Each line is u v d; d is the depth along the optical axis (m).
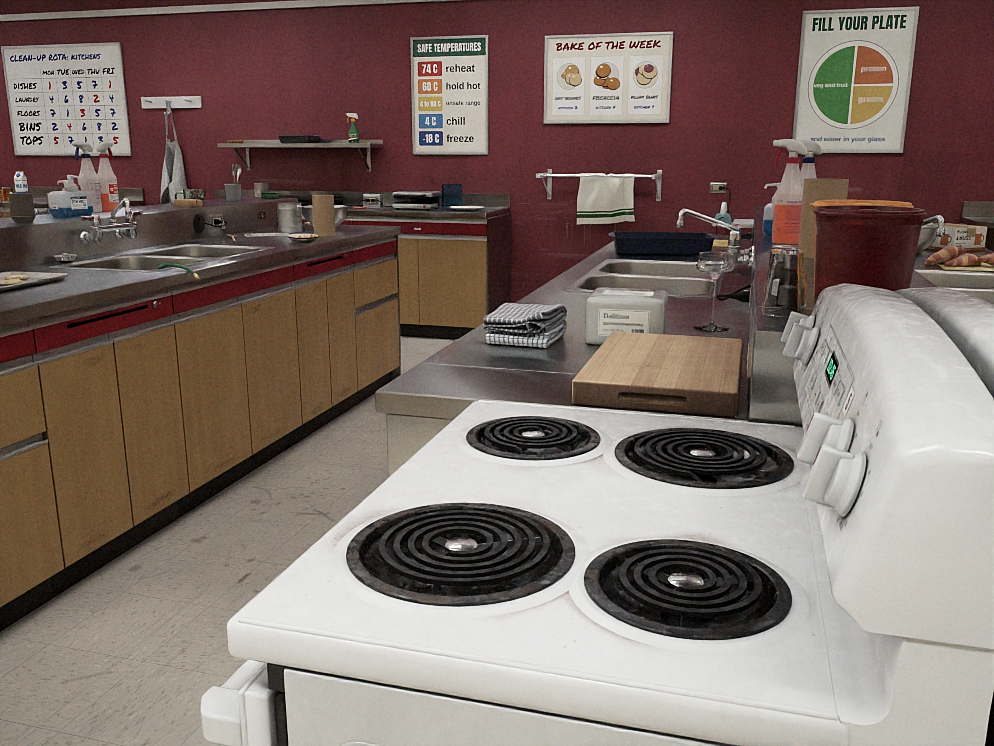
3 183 7.793
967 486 0.589
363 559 0.921
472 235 6.096
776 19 5.790
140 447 2.933
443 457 1.216
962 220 5.720
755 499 1.071
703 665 0.725
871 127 5.777
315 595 0.838
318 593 0.842
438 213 6.081
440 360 1.778
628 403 1.441
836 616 0.800
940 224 2.539
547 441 1.247
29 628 2.504
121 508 2.862
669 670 0.718
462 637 0.766
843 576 0.634
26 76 7.453
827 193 2.197
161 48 7.059
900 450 0.604
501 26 6.286
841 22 5.680
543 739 0.730
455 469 1.170
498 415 1.409
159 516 3.141
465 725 0.748
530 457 1.198
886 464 0.614
